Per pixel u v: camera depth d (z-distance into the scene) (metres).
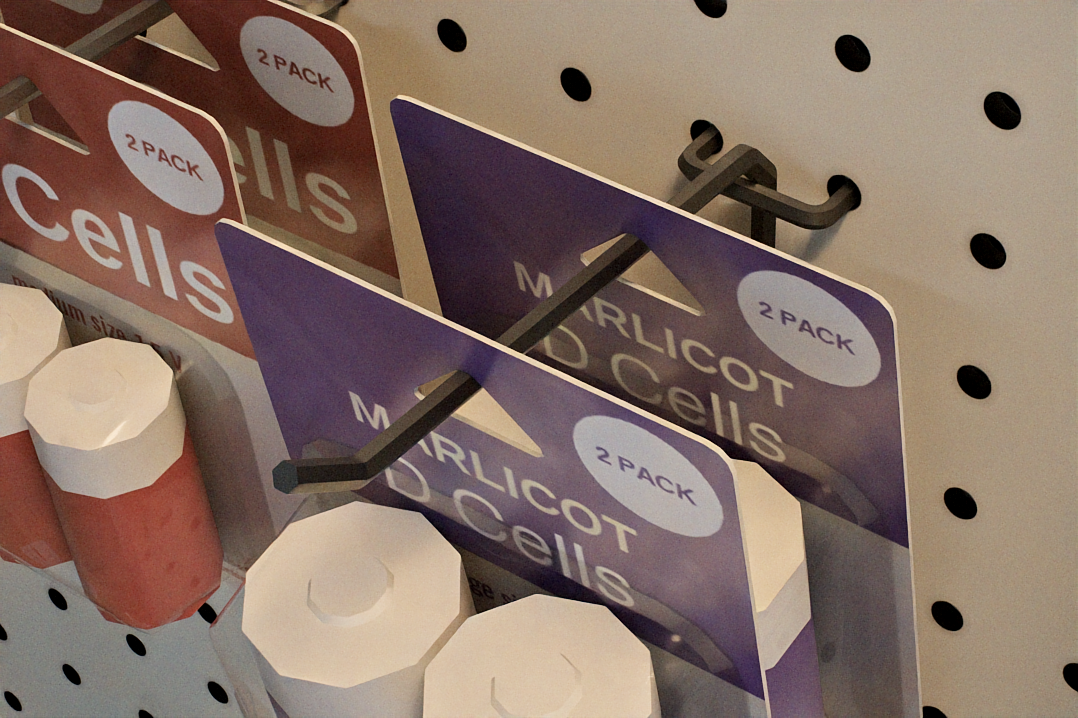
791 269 0.383
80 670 0.661
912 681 0.444
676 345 0.415
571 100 0.451
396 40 0.470
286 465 0.349
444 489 0.406
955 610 0.466
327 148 0.452
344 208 0.461
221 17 0.447
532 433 0.377
